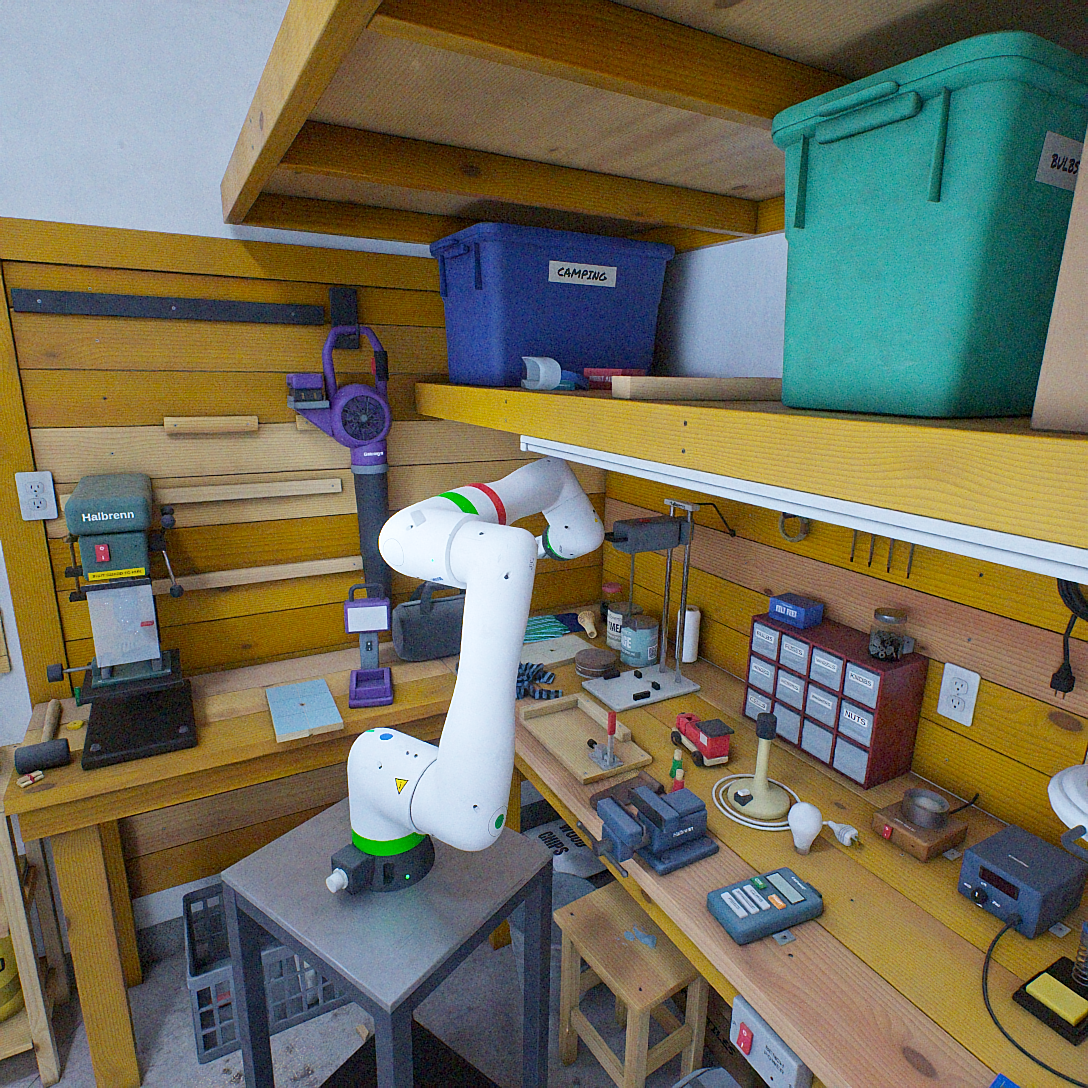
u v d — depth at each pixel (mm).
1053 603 1229
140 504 1423
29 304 1551
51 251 1551
